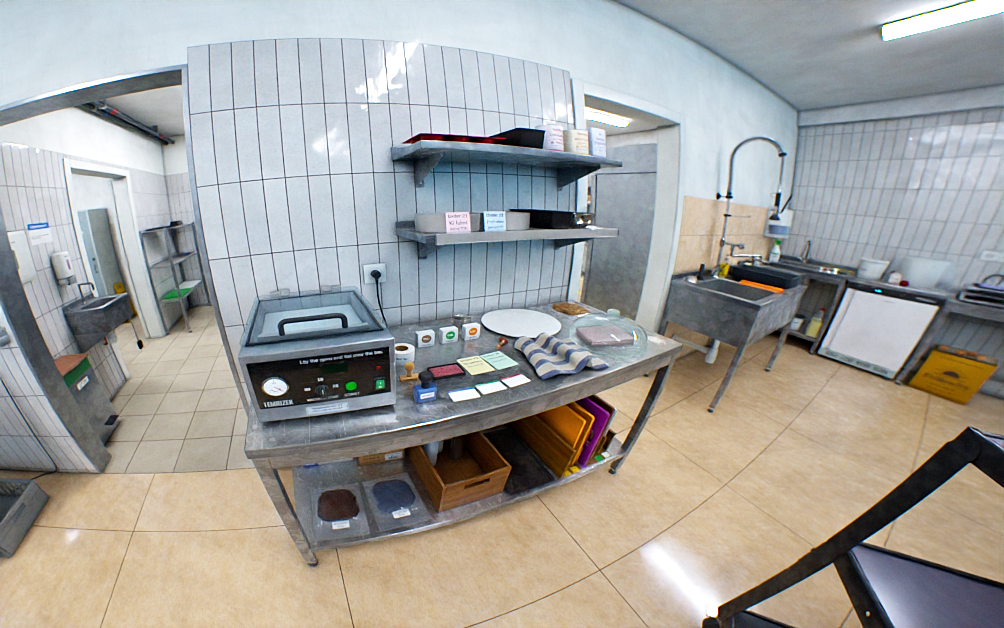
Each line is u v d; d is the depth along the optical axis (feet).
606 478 3.838
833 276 4.687
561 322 4.044
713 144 4.655
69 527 3.101
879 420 2.710
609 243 7.489
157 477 4.446
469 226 3.118
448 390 2.788
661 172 5.022
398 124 3.507
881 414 2.797
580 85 3.663
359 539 2.976
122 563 2.743
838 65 2.723
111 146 7.665
